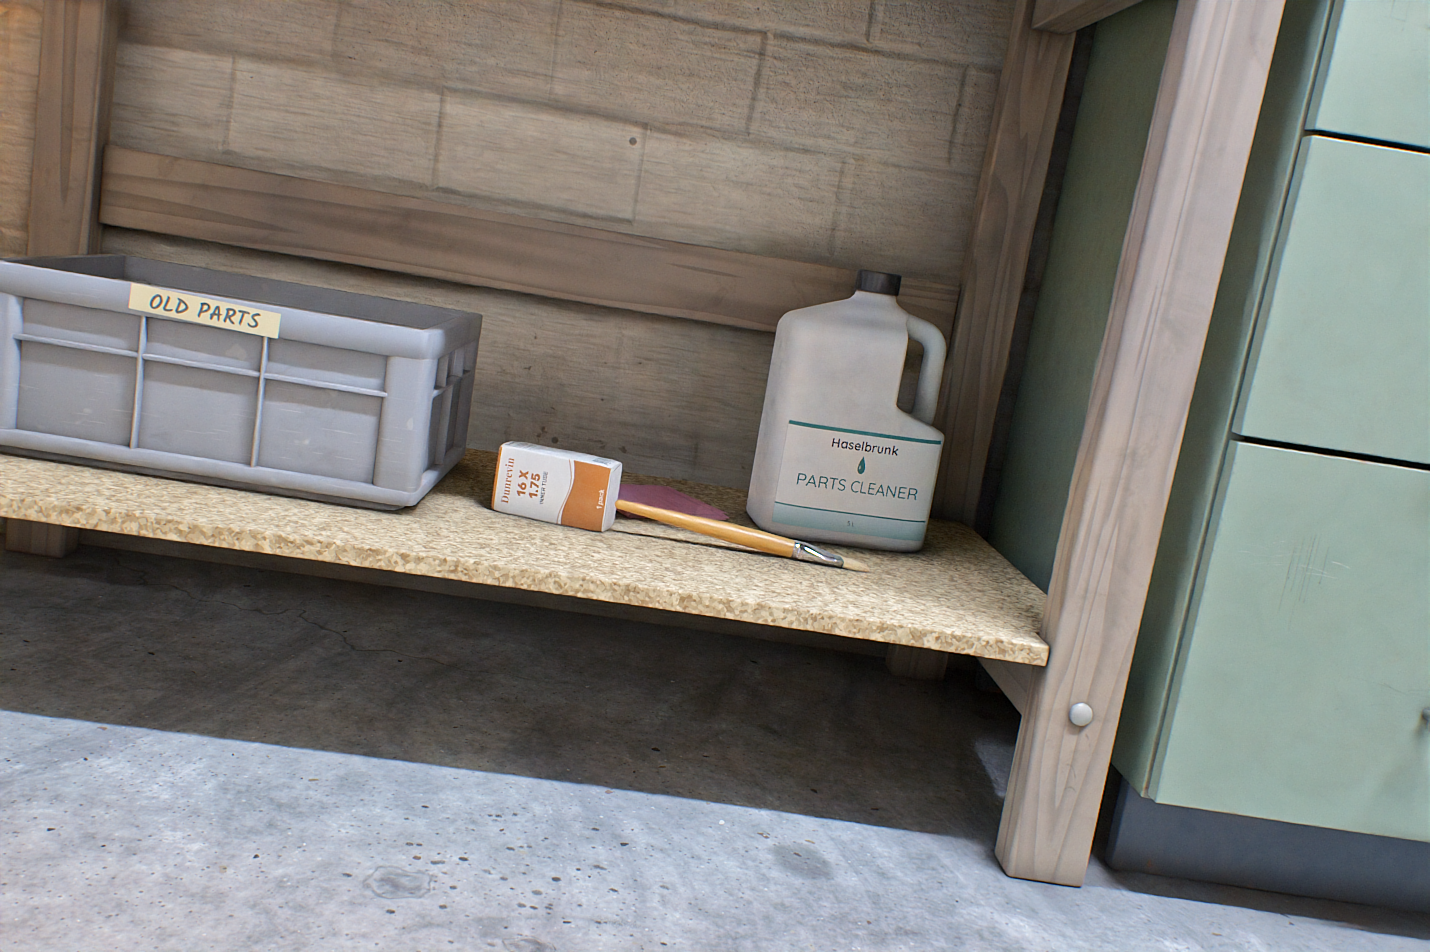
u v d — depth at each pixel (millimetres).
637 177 1635
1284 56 1102
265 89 1603
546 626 1652
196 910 918
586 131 1623
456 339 1315
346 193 1577
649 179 1636
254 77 1600
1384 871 1231
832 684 1609
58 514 1087
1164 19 1378
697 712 1440
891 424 1375
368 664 1428
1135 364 1089
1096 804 1157
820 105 1627
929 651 1679
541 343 1668
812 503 1380
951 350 1622
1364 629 1115
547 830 1112
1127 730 1203
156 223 1576
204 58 1595
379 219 1583
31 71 1591
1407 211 1054
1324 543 1100
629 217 1643
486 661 1493
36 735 1143
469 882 1010
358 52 1599
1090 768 1151
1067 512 1145
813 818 1221
